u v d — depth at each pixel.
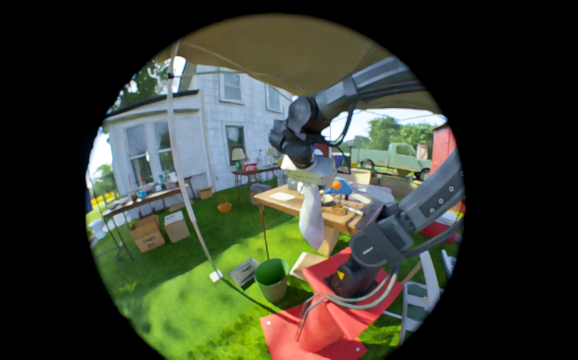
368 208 0.554
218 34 0.371
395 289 0.160
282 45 0.549
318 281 0.226
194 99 2.521
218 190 3.912
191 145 2.910
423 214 0.087
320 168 0.278
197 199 3.239
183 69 2.111
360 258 0.154
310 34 0.446
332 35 0.432
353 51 0.564
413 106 0.908
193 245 1.391
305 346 0.382
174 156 0.571
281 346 0.463
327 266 0.260
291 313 0.664
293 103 0.182
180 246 1.338
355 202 0.638
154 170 2.358
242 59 0.664
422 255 0.271
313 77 0.987
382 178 2.777
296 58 0.690
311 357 0.381
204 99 2.739
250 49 0.560
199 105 2.693
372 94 0.092
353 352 0.346
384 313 0.497
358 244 0.153
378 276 0.202
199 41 0.367
